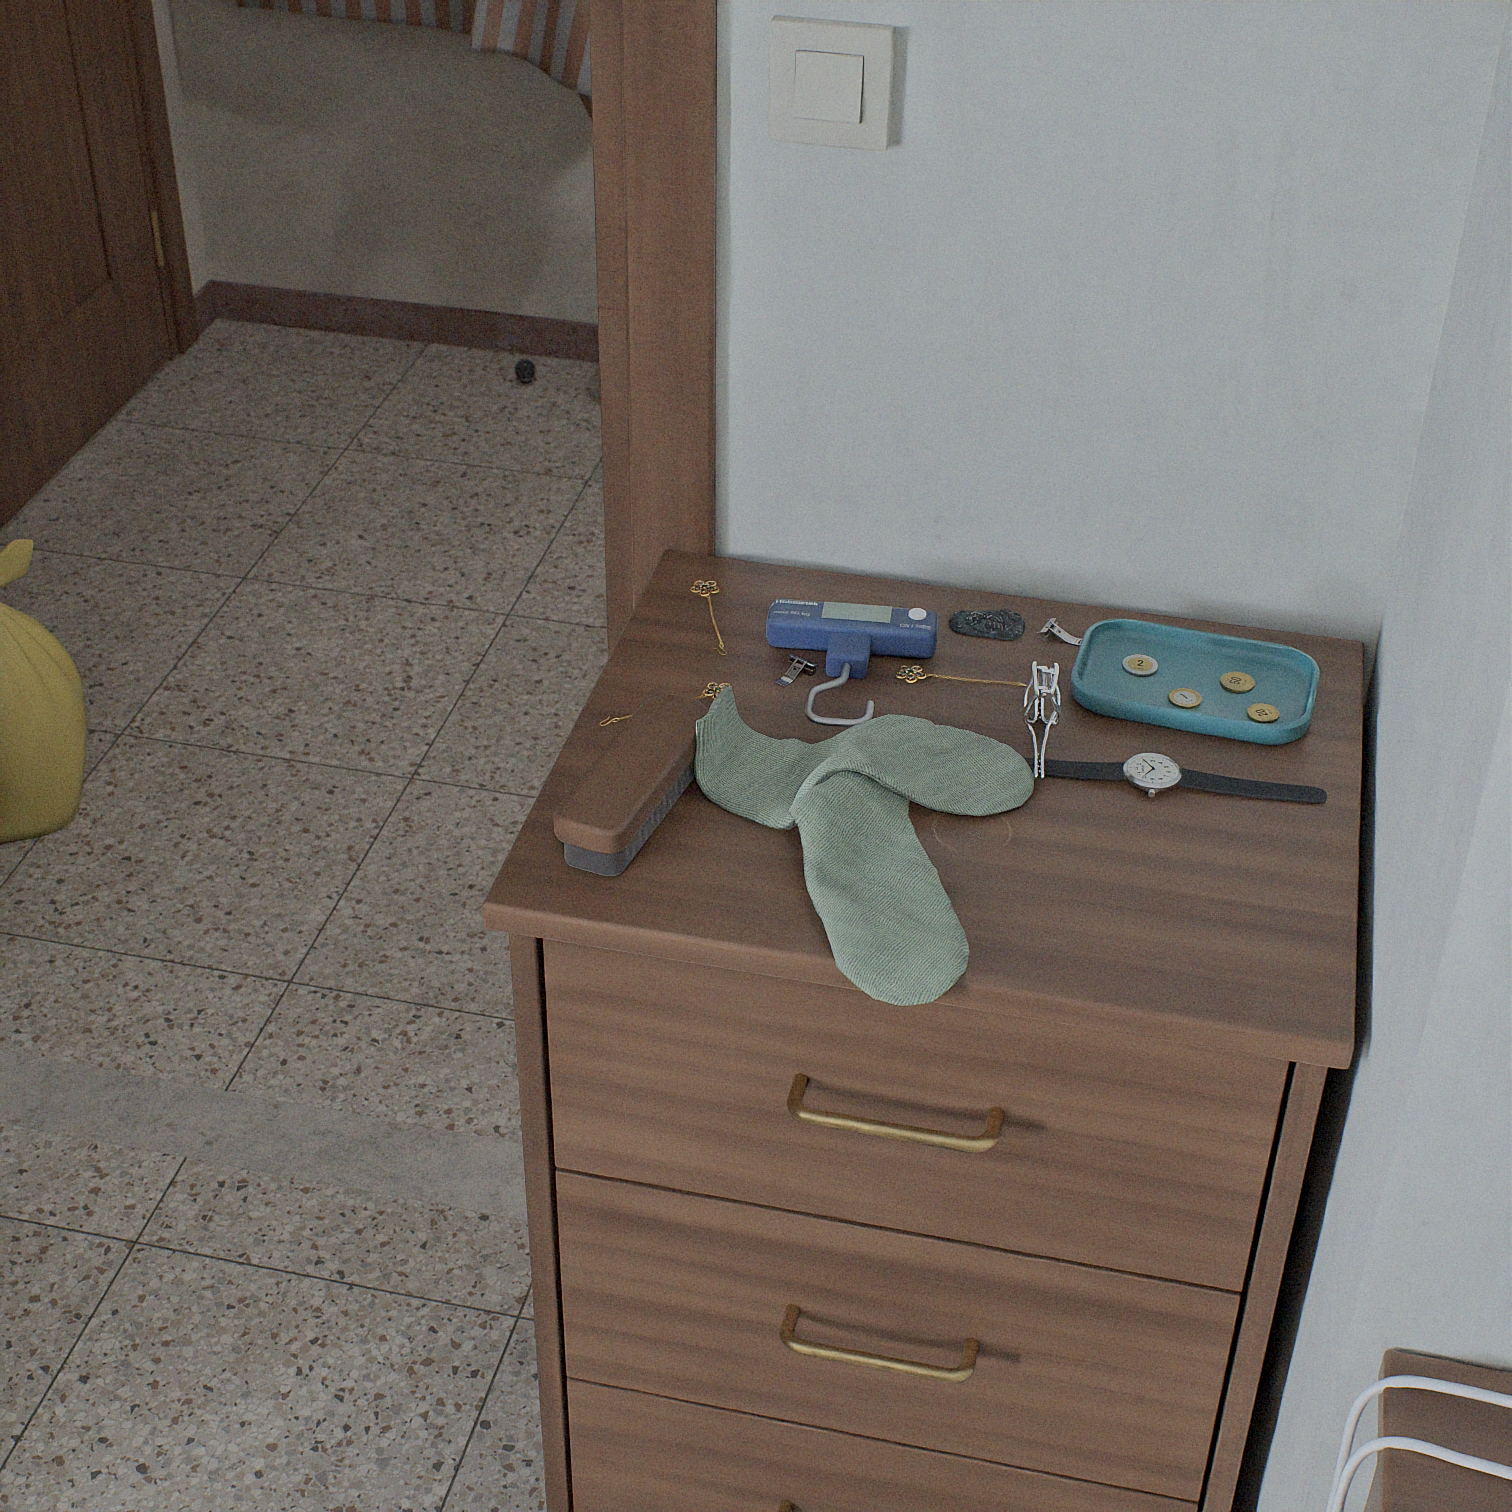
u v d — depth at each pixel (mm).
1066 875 1468
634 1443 1753
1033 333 1632
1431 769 1250
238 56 3710
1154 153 1537
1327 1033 1351
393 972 2613
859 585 1751
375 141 3741
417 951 2643
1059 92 1528
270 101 3743
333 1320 2205
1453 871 1100
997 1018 1420
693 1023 1483
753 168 1608
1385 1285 1229
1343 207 1529
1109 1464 1640
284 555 3353
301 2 3528
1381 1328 1248
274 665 3119
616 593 1839
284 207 3849
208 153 3824
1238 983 1386
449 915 2696
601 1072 1528
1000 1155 1488
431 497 3497
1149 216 1563
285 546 3374
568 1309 1679
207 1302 2221
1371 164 1508
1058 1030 1415
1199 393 1629
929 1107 1478
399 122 3712
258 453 3603
